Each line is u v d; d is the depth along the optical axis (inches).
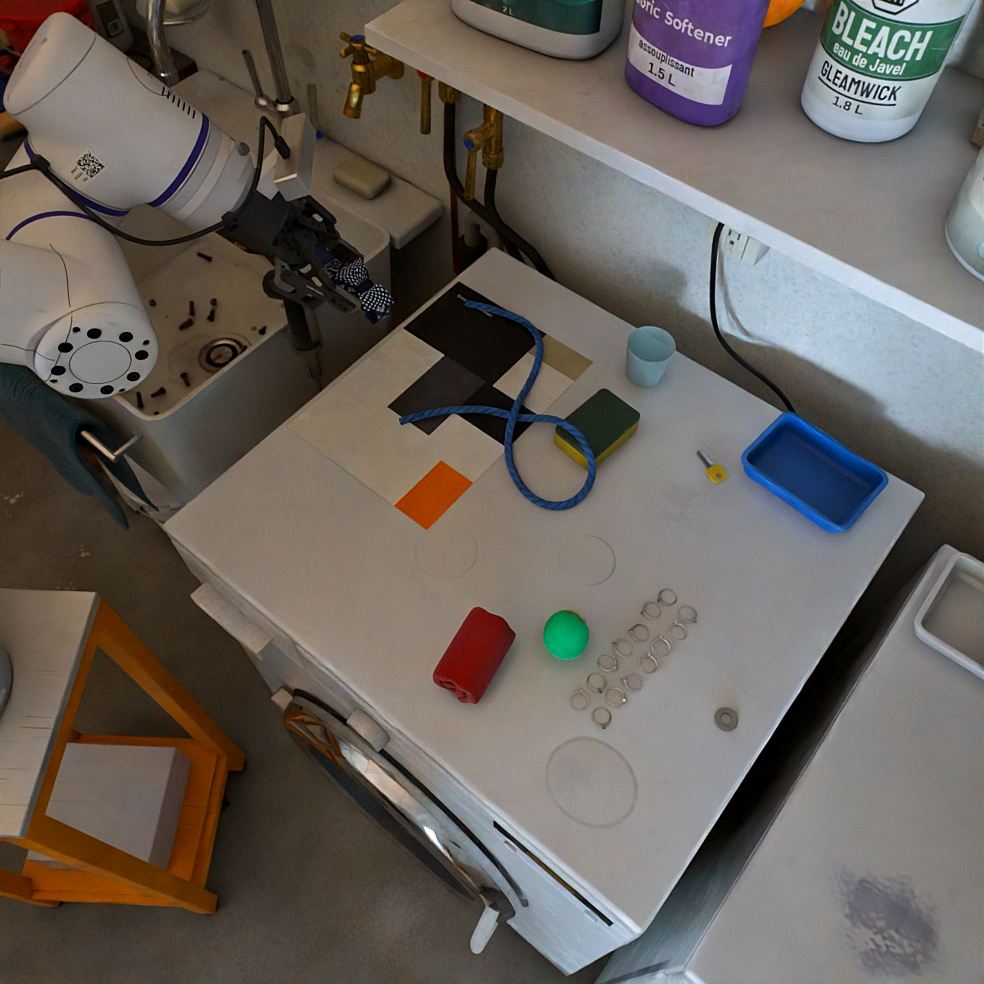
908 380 40.96
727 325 46.22
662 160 27.50
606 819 32.65
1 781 37.52
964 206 24.50
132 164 29.48
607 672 35.78
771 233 26.01
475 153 45.51
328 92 55.20
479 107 47.27
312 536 39.10
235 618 40.42
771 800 37.22
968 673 35.91
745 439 42.26
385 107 52.51
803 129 28.44
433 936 62.50
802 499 40.33
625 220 45.88
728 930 30.67
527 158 47.52
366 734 36.29
